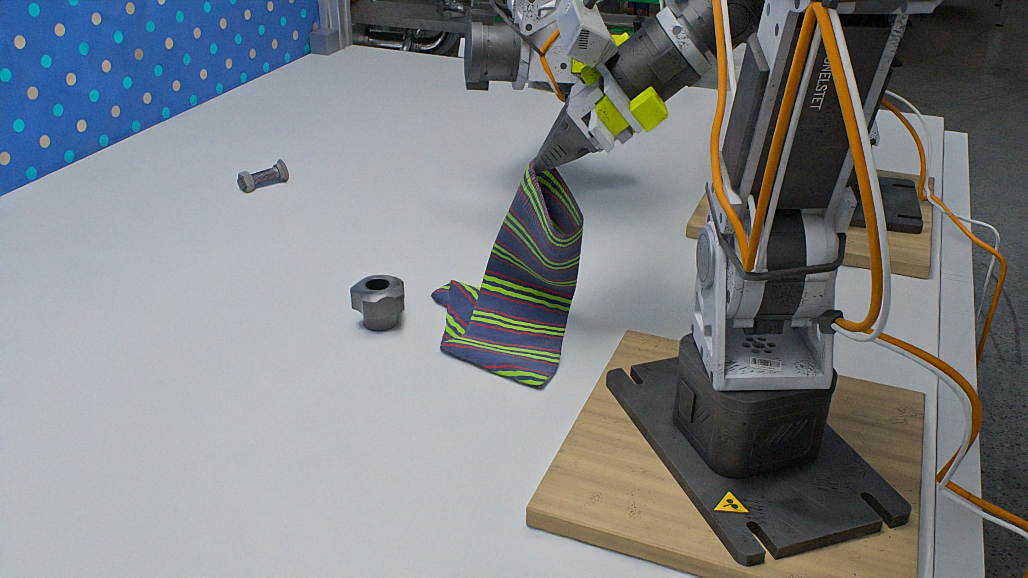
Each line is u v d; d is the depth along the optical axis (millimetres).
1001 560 1733
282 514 642
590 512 621
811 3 433
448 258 968
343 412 741
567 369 795
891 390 742
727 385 609
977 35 4996
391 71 1536
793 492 624
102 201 1086
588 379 782
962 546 624
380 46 1929
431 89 1455
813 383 611
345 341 831
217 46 1398
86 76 1180
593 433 693
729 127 572
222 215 1055
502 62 914
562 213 797
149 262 957
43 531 626
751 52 525
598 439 687
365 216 1055
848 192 573
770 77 508
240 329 847
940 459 701
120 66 1229
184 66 1341
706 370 632
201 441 709
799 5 461
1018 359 2312
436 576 594
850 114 430
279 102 1397
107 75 1212
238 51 1446
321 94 1430
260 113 1354
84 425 725
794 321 610
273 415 737
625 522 613
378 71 1536
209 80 1396
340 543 618
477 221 1045
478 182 1140
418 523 635
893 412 717
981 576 601
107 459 690
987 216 3030
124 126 1256
